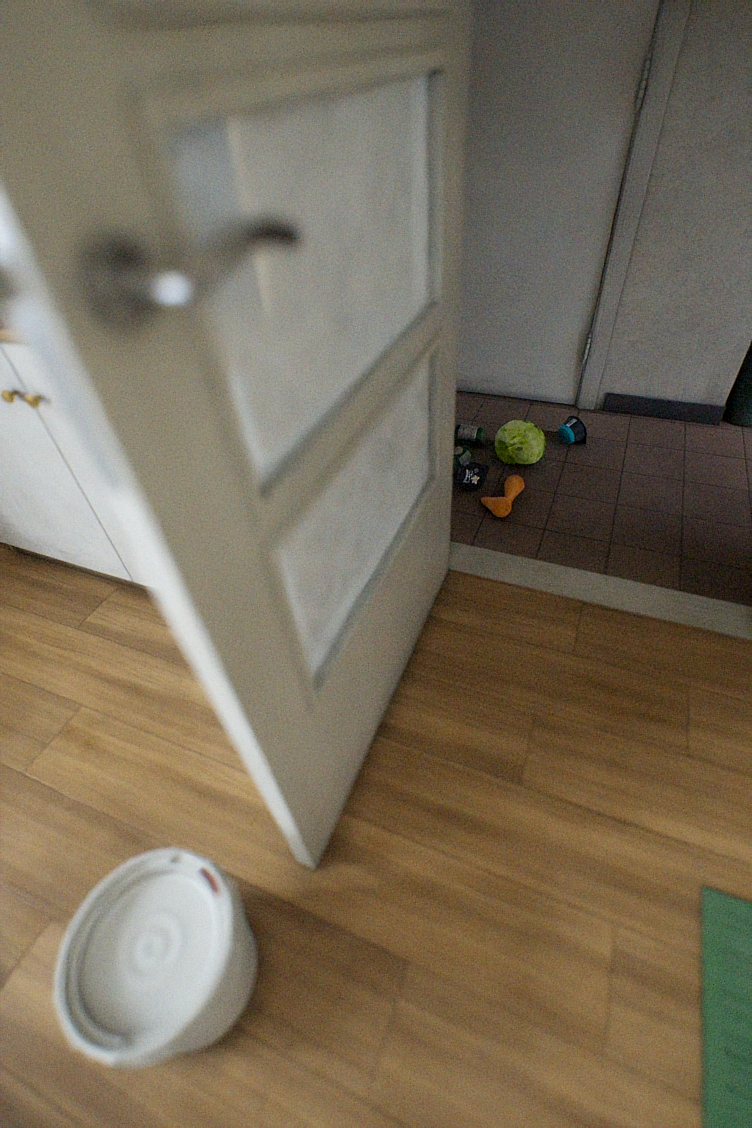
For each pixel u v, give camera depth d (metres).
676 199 1.683
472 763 1.183
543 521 1.744
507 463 1.975
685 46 1.462
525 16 1.540
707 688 1.277
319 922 0.987
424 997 0.901
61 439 1.211
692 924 0.949
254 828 1.114
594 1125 0.784
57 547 1.596
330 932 0.975
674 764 1.153
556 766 1.166
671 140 1.597
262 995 0.917
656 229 1.752
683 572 1.546
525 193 1.822
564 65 1.577
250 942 0.924
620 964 0.915
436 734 1.238
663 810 1.087
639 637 1.394
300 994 0.914
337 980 0.925
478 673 1.348
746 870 1.002
